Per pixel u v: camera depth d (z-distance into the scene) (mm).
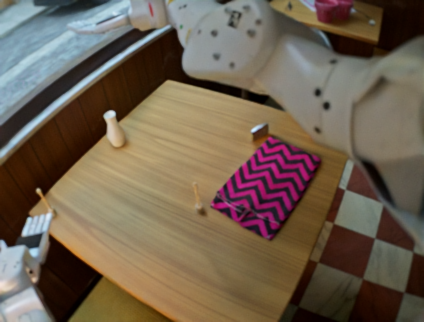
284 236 733
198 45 350
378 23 1669
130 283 669
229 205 804
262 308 611
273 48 284
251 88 436
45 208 834
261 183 837
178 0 461
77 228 782
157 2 482
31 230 645
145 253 725
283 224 757
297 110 266
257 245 723
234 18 300
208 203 820
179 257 714
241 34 291
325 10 1546
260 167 883
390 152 199
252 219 770
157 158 948
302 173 851
